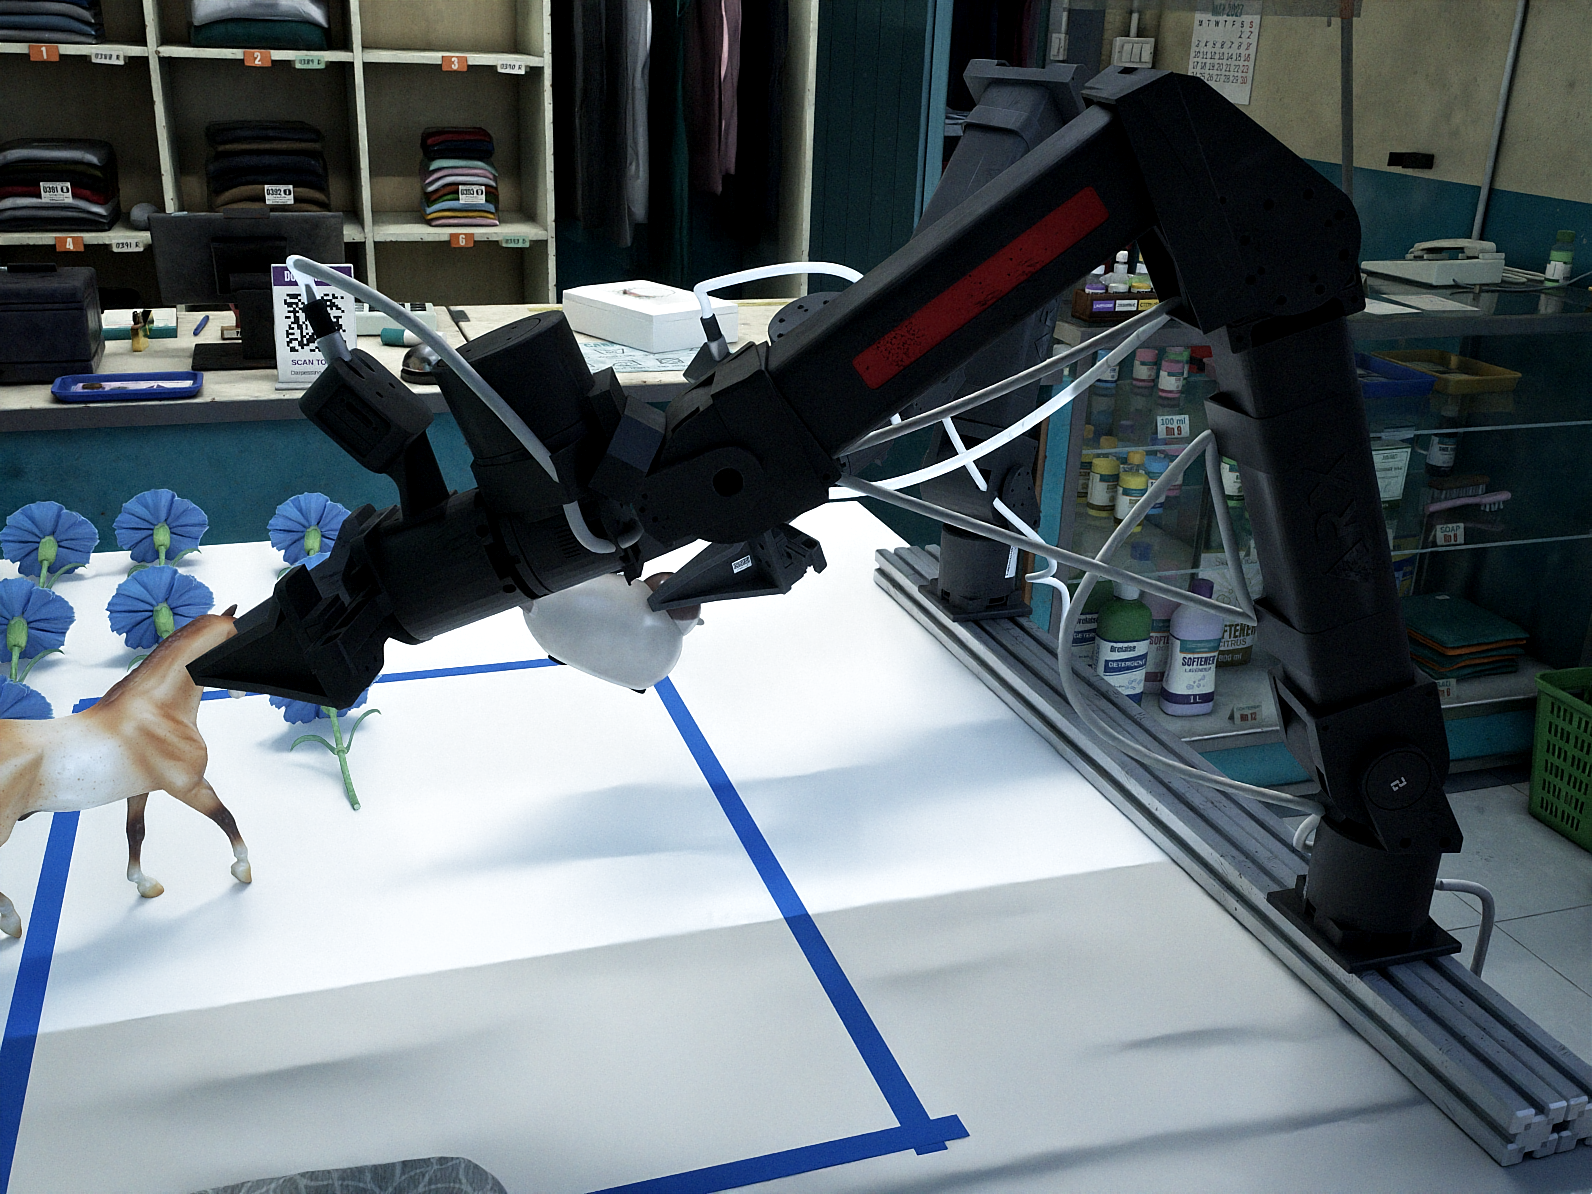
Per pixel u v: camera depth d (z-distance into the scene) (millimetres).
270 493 2036
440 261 3860
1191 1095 710
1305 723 750
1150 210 622
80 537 1270
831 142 5772
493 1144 663
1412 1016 724
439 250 3849
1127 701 1049
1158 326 727
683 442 637
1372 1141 685
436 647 1170
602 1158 658
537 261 3699
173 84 3528
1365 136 3499
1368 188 3504
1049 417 2375
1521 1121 663
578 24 3305
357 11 3239
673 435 636
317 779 966
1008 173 647
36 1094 683
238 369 2092
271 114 3616
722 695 1107
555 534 651
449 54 3386
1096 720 771
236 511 2031
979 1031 750
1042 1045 741
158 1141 658
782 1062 722
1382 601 696
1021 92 1061
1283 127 3779
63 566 1281
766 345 672
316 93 3631
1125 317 2389
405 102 3700
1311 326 647
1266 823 897
